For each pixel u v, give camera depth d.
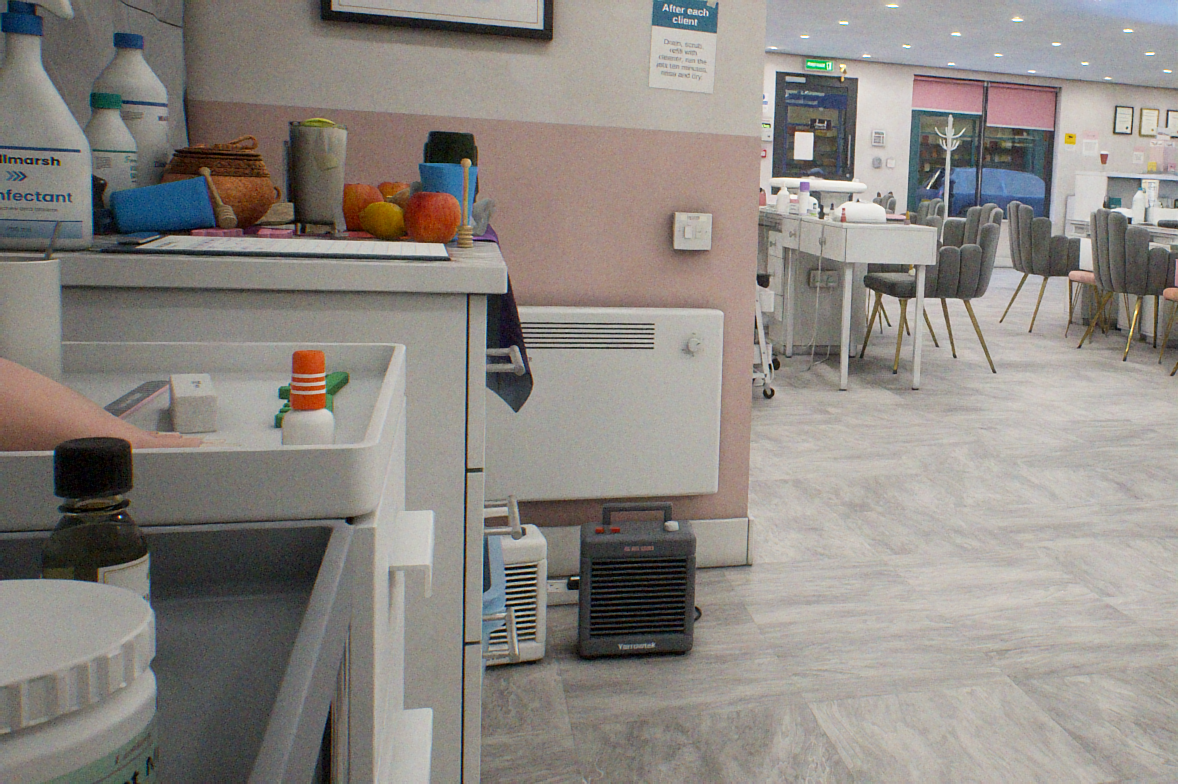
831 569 3.101
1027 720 2.283
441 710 1.377
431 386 1.333
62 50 1.786
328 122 1.647
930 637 2.673
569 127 2.833
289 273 1.263
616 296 2.915
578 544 2.938
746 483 3.081
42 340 0.915
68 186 1.222
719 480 3.056
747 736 2.156
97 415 0.711
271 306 1.269
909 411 5.293
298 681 0.384
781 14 10.516
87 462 0.441
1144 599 3.001
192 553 0.531
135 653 0.332
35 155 1.205
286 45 2.613
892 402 5.486
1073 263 8.455
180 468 0.665
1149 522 3.709
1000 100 14.932
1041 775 2.071
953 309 9.712
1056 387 6.151
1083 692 2.424
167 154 1.639
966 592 2.981
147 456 0.659
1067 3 9.025
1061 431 5.035
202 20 2.554
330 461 0.691
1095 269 7.530
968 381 6.189
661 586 2.470
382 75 2.685
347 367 1.065
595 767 2.016
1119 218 7.230
